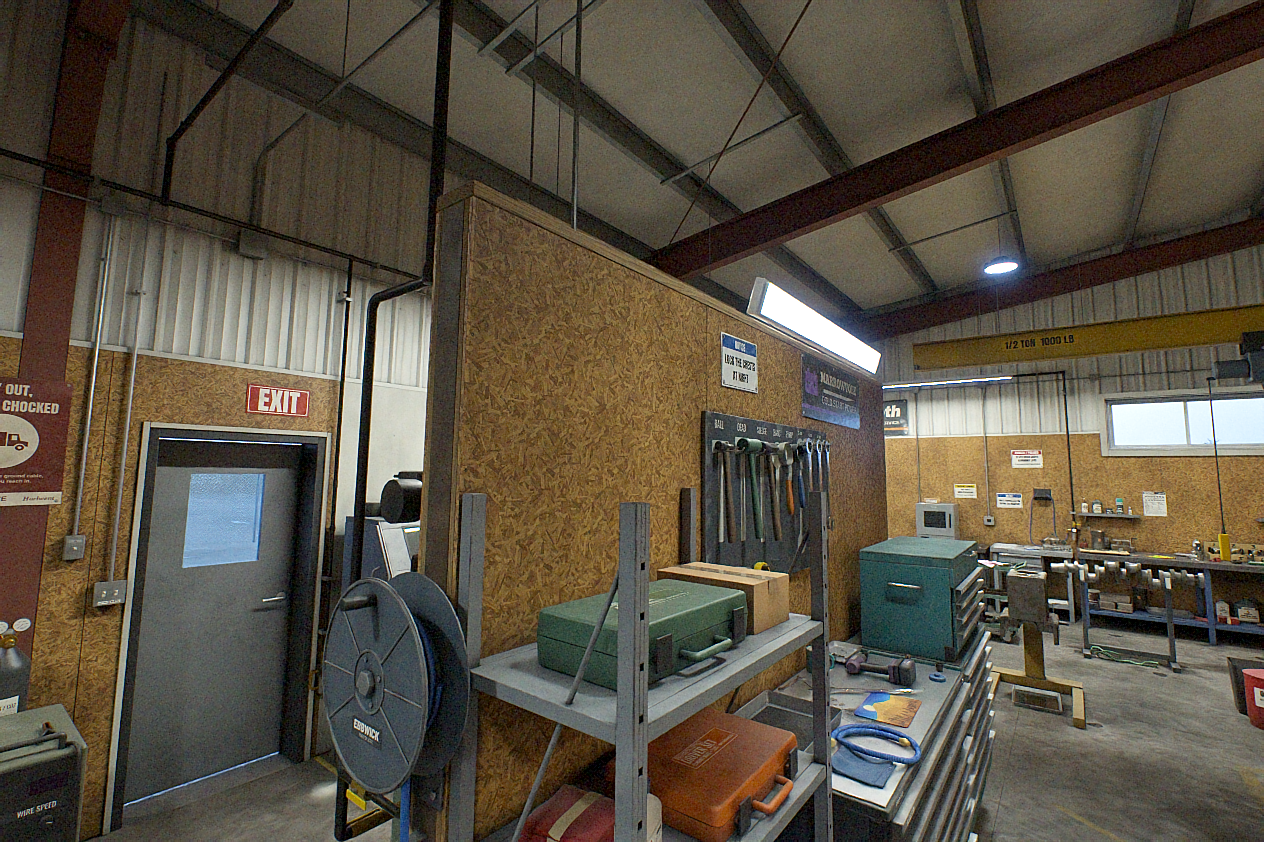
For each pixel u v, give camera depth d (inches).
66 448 108.70
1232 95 183.68
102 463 112.72
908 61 159.97
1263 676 162.58
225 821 114.57
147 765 122.28
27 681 97.33
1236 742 154.00
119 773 111.97
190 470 131.43
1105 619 287.11
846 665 94.47
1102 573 229.57
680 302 73.36
